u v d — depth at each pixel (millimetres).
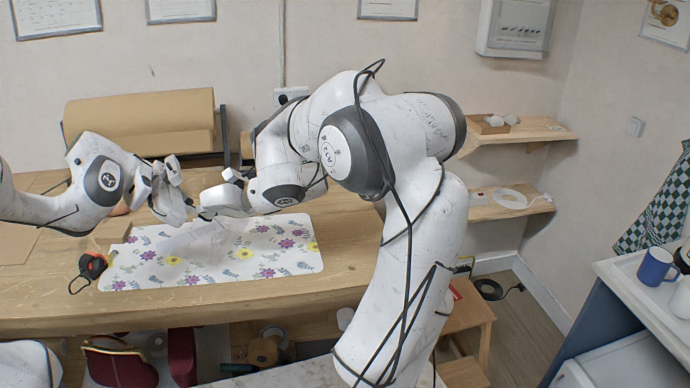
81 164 729
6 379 461
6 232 1095
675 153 1297
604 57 1578
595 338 1275
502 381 1726
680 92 1245
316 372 963
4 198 570
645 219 1393
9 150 1371
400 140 493
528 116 1863
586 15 1636
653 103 1369
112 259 1042
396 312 571
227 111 1536
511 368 1787
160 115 1264
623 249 1528
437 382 945
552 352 1859
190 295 958
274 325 1560
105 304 905
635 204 1503
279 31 1419
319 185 922
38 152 1410
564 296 1963
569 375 1223
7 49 1197
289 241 1158
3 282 921
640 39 1380
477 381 1481
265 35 1427
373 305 594
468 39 1614
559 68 1785
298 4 1398
